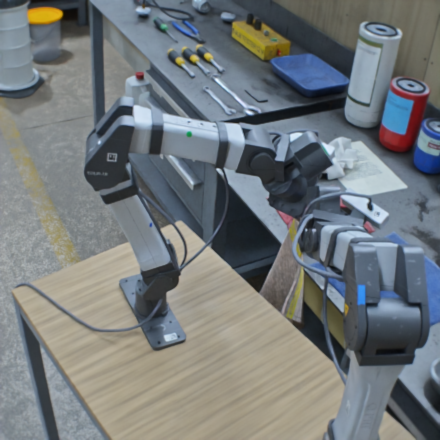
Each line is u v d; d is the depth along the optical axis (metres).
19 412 2.009
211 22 2.432
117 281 1.287
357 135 1.802
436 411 1.059
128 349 1.149
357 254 0.720
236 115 1.840
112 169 0.958
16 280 2.496
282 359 1.157
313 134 1.029
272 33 2.225
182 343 1.171
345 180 1.611
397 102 1.650
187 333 1.191
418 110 1.650
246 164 1.000
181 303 1.252
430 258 1.389
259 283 2.591
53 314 1.201
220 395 1.083
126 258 1.345
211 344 1.174
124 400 1.059
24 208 2.867
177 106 2.033
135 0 2.589
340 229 0.877
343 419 0.809
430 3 1.716
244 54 2.201
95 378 1.091
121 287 1.264
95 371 1.103
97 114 3.061
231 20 2.418
